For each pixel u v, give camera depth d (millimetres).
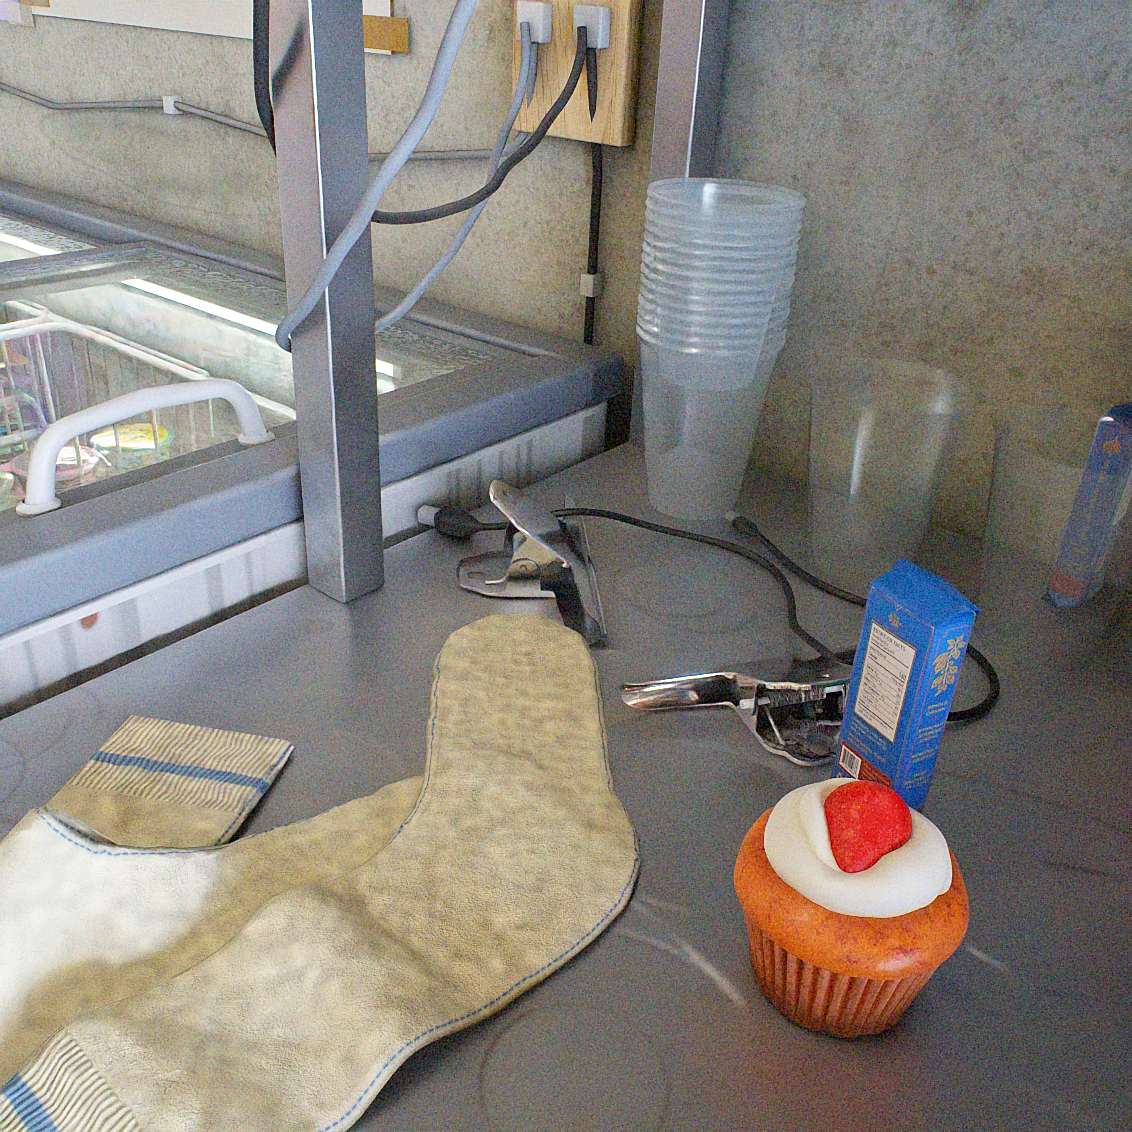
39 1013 337
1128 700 531
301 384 531
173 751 452
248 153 1017
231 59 987
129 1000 332
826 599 606
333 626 556
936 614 375
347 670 522
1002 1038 354
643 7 710
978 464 674
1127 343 597
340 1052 325
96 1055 311
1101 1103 335
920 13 605
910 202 645
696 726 496
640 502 707
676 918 393
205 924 372
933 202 636
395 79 869
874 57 629
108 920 358
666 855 421
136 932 359
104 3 1071
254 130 985
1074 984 375
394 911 374
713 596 602
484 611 576
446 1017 336
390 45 853
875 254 669
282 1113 307
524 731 475
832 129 659
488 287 883
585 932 378
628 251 784
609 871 402
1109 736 504
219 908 378
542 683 509
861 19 627
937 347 665
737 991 365
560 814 423
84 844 357
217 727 478
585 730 478
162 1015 329
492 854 400
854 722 421
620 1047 344
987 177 613
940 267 647
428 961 358
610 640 557
